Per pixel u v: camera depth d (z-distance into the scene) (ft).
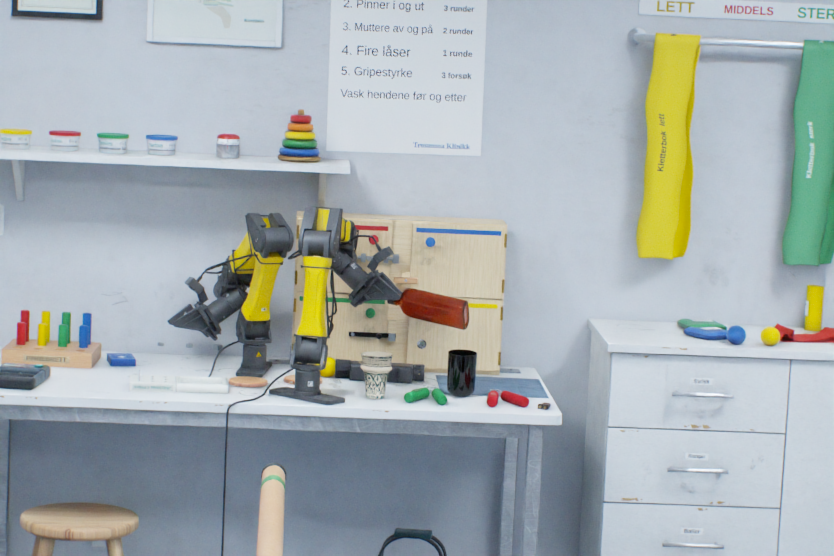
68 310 20.919
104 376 19.644
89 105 20.678
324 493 21.257
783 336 20.451
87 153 20.166
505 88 20.826
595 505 20.381
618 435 19.855
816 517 20.033
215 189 20.831
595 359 20.757
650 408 19.835
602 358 20.303
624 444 19.868
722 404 19.859
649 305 21.156
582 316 21.142
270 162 20.145
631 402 19.820
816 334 20.640
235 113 20.747
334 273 20.402
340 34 20.689
